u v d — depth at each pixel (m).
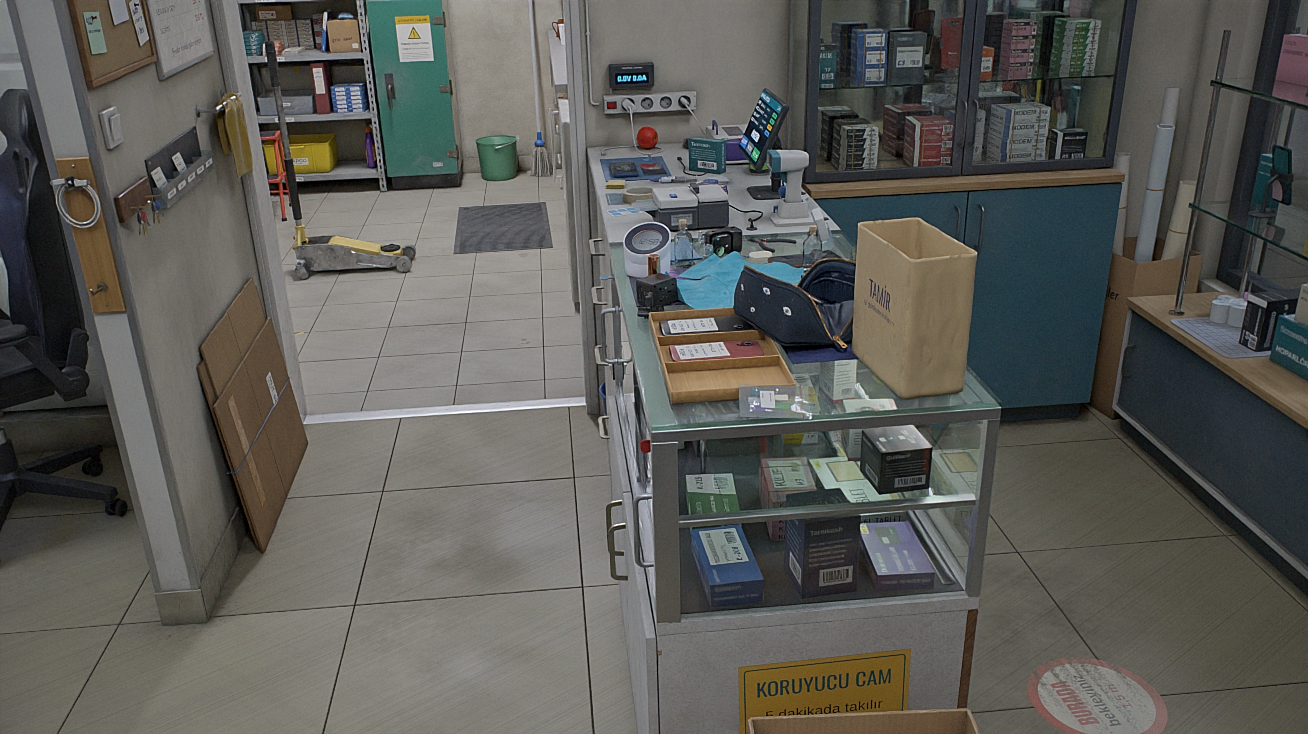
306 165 6.845
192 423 2.822
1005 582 2.868
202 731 2.438
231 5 3.299
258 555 3.091
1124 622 2.699
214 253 3.098
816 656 1.857
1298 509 2.733
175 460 2.682
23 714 2.507
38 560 3.102
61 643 2.747
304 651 2.689
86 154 2.323
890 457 1.758
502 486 3.415
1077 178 3.321
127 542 3.177
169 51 2.795
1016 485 3.327
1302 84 2.896
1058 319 3.512
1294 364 2.889
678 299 2.140
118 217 2.421
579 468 3.506
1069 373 3.596
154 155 2.663
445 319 4.783
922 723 1.790
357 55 6.563
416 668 2.617
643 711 2.018
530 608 2.824
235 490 3.149
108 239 2.391
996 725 2.383
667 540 1.735
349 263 5.394
